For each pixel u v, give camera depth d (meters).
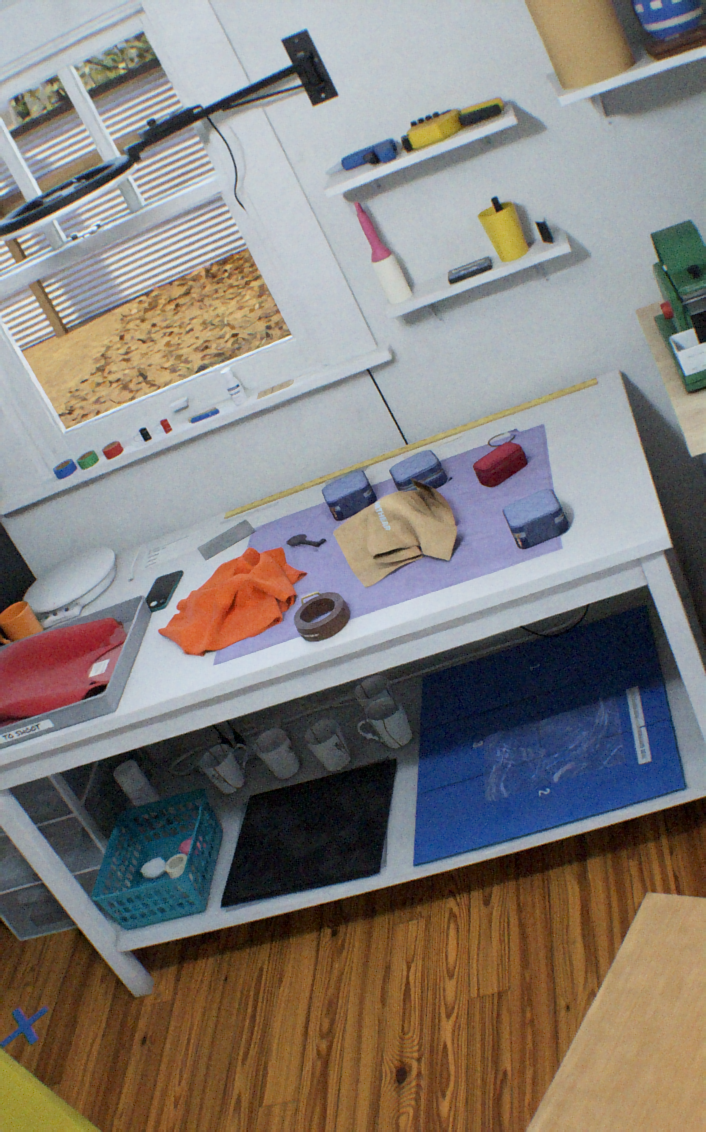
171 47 2.481
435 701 3.067
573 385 2.773
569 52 2.168
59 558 3.168
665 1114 1.179
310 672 2.357
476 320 2.752
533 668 3.004
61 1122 1.841
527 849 2.763
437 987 2.533
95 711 2.436
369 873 2.643
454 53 2.444
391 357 2.766
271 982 2.752
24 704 2.496
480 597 2.214
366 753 3.027
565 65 2.194
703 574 3.037
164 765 3.373
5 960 3.228
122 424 3.011
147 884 2.950
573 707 2.813
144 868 2.956
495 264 2.608
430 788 2.796
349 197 2.629
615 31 2.152
